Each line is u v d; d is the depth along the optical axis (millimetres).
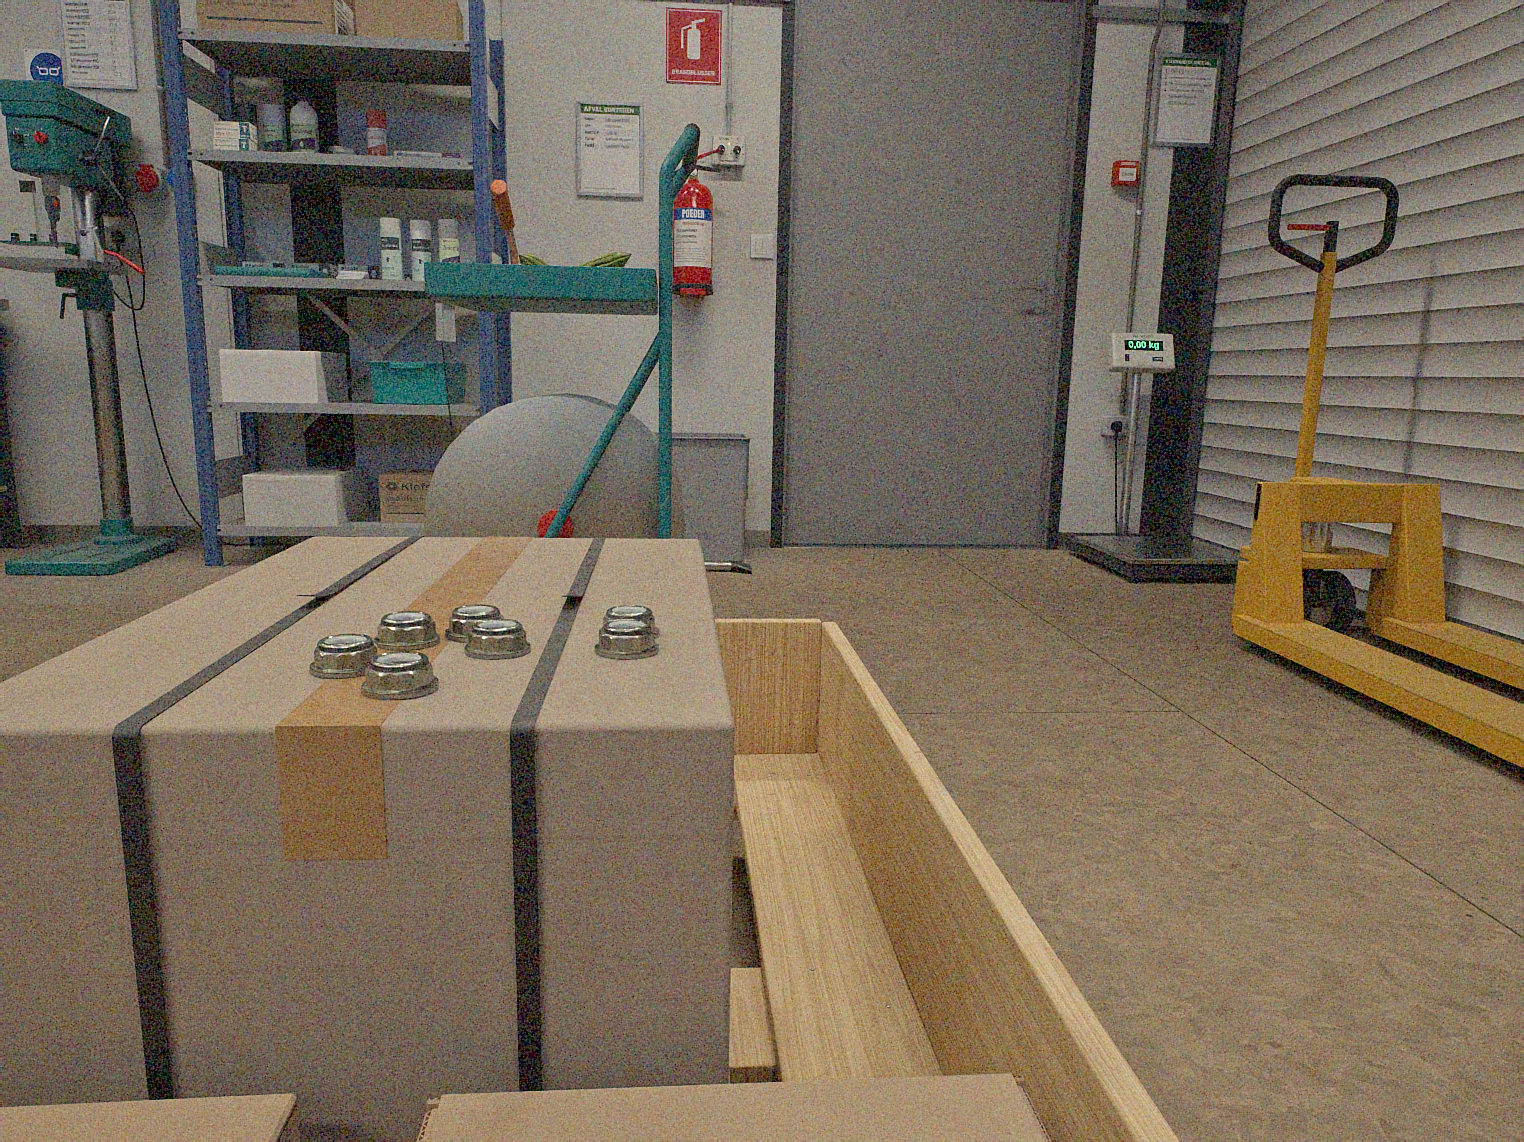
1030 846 1553
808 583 3466
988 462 4227
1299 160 3410
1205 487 4000
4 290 3752
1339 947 1291
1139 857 1524
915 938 909
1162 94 3943
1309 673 2510
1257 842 1582
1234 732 2076
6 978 527
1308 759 1935
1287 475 3470
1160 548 3762
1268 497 2663
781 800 1340
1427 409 2823
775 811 1306
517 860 534
